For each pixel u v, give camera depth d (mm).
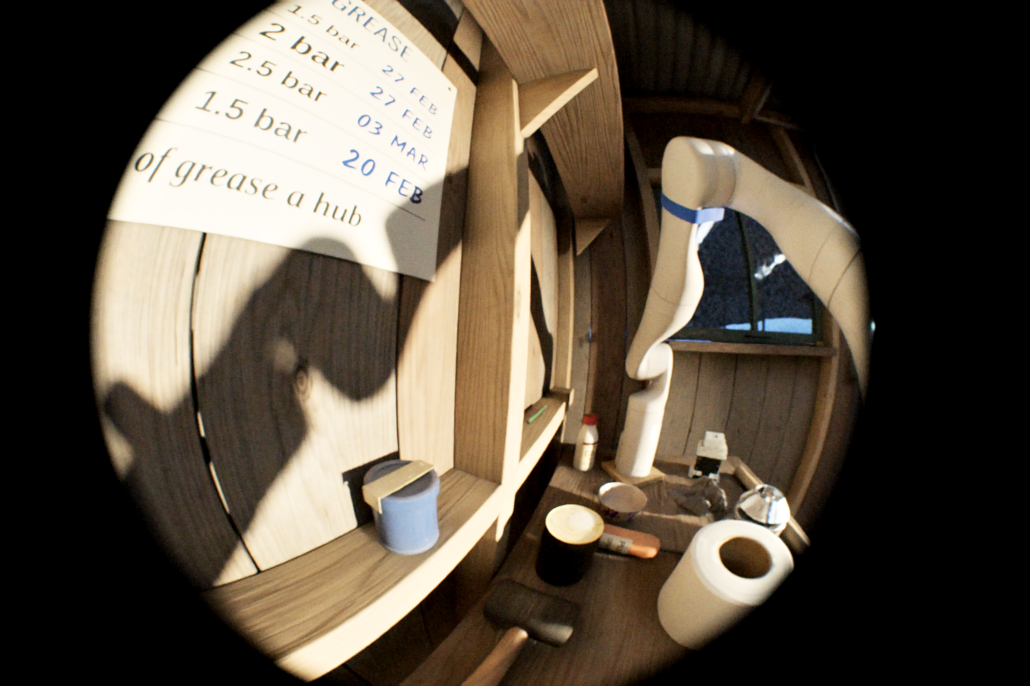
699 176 152
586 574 208
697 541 136
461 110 239
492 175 246
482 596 187
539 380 591
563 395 641
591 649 86
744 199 136
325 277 131
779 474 324
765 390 424
